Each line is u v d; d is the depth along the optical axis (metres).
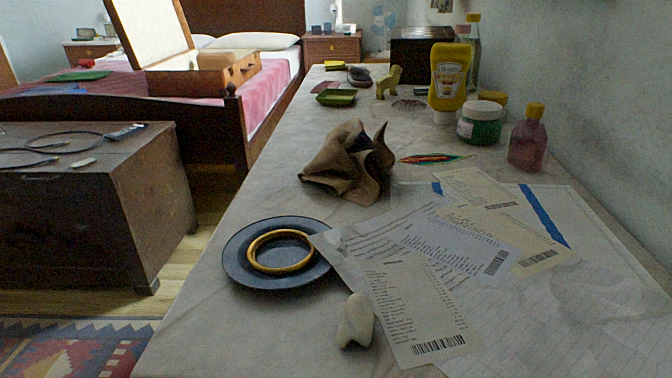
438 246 0.423
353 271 0.383
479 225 0.454
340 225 0.467
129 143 1.374
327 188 0.531
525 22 0.771
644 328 0.320
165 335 0.331
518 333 0.321
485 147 0.657
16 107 1.653
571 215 0.468
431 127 0.747
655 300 0.346
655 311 0.335
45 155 1.301
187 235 1.775
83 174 1.184
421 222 0.464
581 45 0.569
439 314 0.340
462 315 0.338
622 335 0.316
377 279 0.379
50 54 3.573
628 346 0.307
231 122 1.601
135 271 1.389
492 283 0.371
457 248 0.419
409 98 0.919
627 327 0.322
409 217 0.475
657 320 0.327
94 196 1.253
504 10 0.890
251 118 1.843
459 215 0.475
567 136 0.607
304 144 0.692
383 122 0.779
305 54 3.035
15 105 1.649
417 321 0.334
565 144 0.613
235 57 2.209
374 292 0.364
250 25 3.275
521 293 0.359
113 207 1.259
